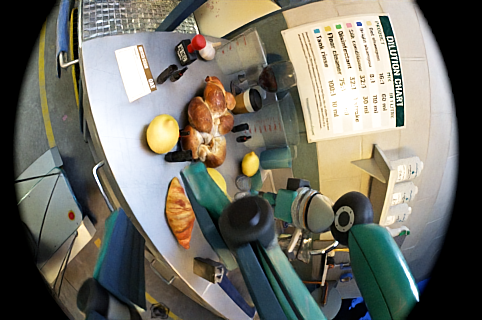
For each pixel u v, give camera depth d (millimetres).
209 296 327
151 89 268
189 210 287
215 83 381
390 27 239
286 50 528
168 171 296
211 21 558
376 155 457
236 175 505
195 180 60
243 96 446
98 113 175
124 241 51
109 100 192
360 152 526
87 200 609
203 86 408
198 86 391
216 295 350
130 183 222
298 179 265
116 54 193
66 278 300
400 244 467
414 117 308
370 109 433
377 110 415
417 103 278
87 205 603
